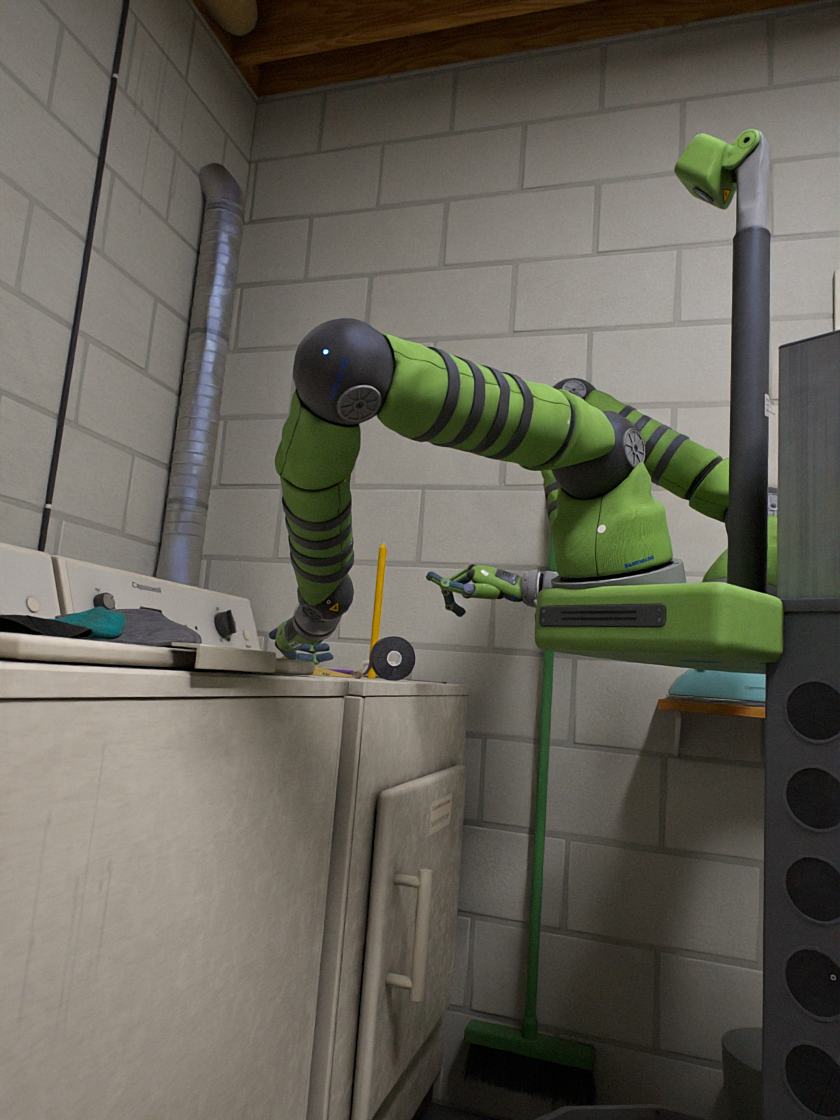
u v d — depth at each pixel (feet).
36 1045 1.943
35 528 5.146
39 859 1.935
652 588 2.934
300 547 3.045
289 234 7.302
